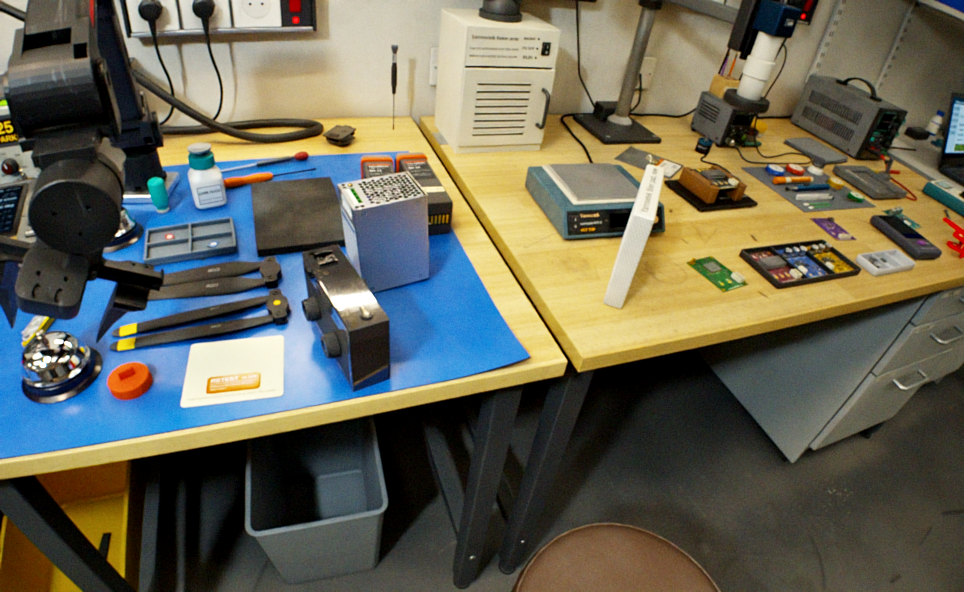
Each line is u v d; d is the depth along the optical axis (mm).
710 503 1333
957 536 1291
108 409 475
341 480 1266
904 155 1472
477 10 995
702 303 726
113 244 662
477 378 568
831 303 767
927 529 1308
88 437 448
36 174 758
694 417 1561
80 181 327
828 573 1197
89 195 335
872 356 1158
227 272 648
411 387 546
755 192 1056
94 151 347
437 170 955
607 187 850
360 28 1003
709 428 1533
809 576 1189
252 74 987
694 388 1657
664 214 848
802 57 1419
